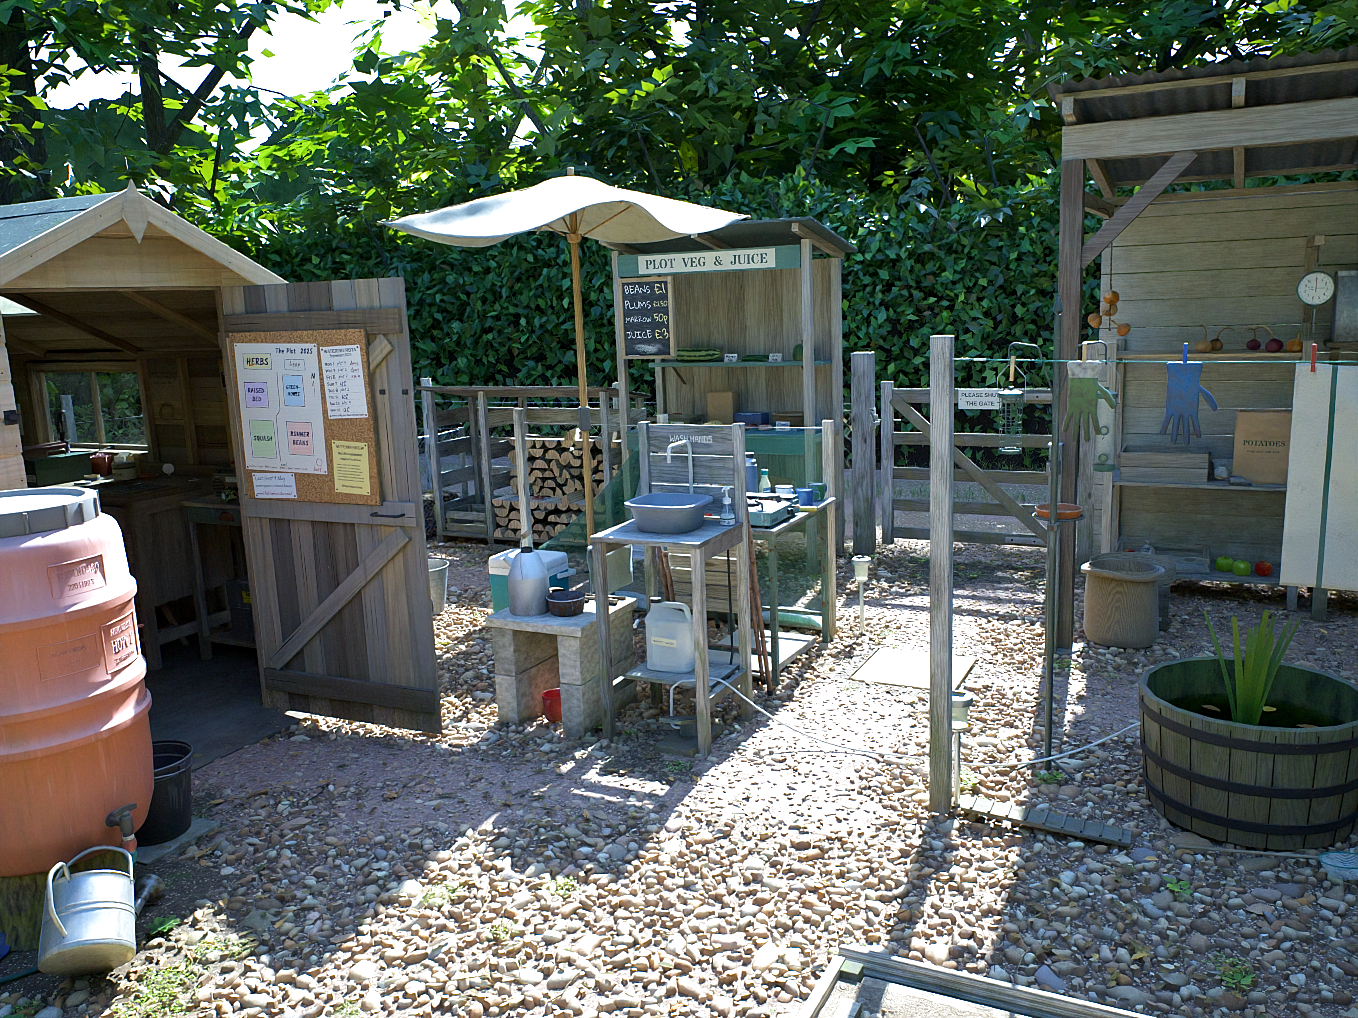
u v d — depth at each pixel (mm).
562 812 3694
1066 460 4931
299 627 4513
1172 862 3252
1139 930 2920
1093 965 2760
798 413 6971
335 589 4420
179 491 5370
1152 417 6104
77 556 2888
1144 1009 2604
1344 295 5356
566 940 2979
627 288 6853
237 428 4503
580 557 7389
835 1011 2481
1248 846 3327
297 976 2859
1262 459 5589
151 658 5291
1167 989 2674
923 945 2859
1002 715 4388
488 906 3149
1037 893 3078
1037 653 5097
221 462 5645
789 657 5061
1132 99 4715
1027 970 2745
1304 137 4320
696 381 7390
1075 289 4783
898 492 9017
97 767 2965
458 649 5517
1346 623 5327
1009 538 6681
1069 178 4712
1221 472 5708
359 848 3532
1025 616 5660
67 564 2864
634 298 6844
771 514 4607
